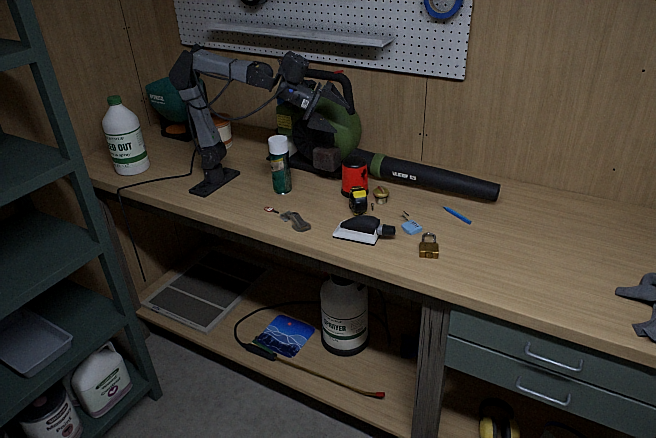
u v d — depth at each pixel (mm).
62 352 1640
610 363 1124
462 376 1890
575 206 1528
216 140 1621
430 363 1447
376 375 1908
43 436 1671
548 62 1453
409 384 1868
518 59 1490
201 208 1588
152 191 1691
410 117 1761
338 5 1659
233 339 2086
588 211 1502
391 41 1605
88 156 1942
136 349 1888
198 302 2271
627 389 1135
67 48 1816
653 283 1159
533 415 1739
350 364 1956
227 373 2164
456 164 1763
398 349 2012
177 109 1927
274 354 1970
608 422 1208
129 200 1809
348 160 1571
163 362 2226
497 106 1590
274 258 2522
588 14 1345
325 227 1475
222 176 1702
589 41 1375
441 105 1682
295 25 1776
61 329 1682
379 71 1733
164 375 2165
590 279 1243
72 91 1874
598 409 1204
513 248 1360
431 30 1549
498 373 1308
